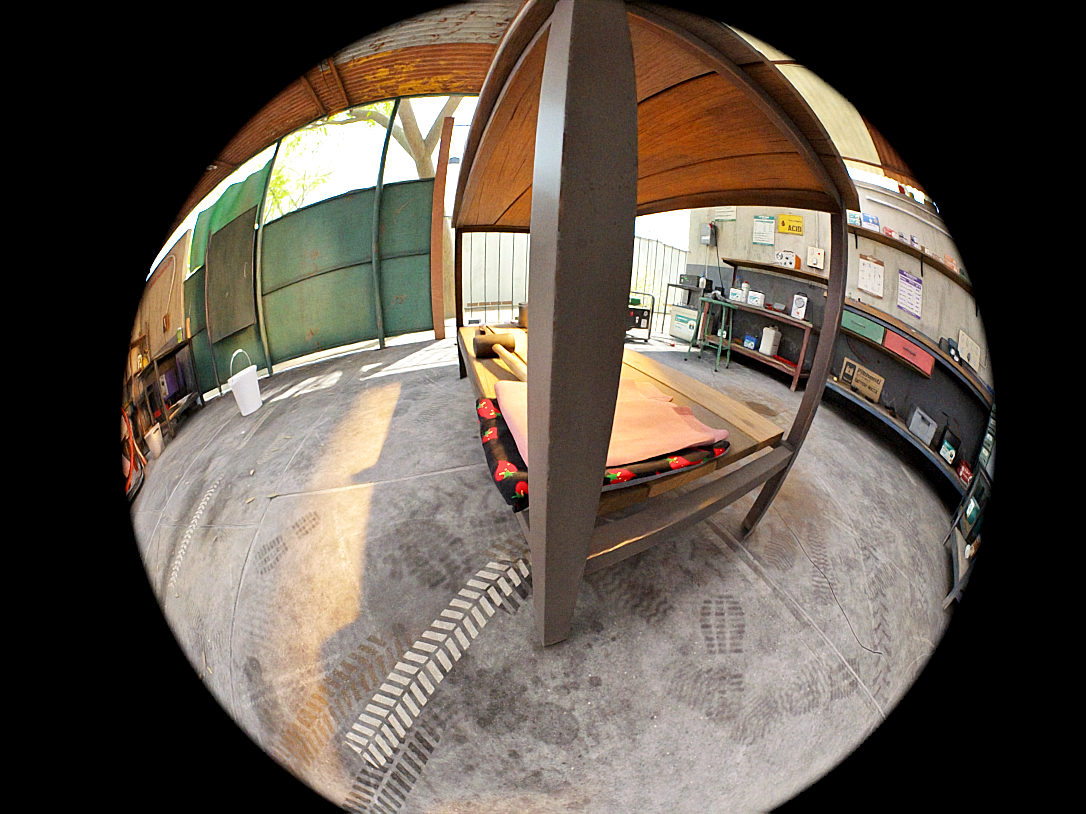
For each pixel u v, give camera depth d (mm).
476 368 602
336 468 632
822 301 1405
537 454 161
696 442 307
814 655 208
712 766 103
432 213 1581
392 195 1373
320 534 429
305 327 1571
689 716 200
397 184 1326
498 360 662
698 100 111
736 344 2074
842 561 369
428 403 1031
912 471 626
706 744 146
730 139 170
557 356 117
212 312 772
